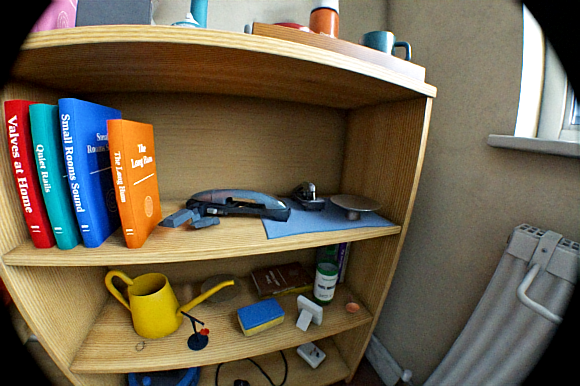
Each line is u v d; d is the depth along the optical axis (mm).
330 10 377
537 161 256
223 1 417
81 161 223
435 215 477
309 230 374
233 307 511
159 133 449
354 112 561
